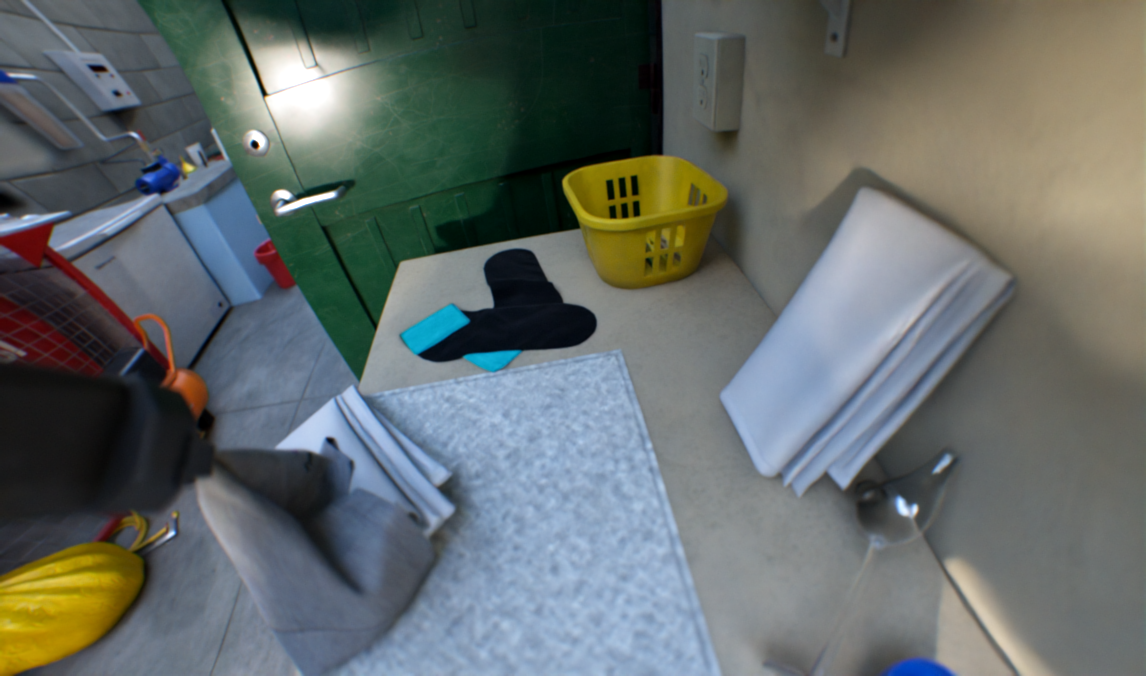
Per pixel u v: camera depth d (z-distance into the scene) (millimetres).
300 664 238
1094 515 168
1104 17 142
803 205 412
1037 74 162
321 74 598
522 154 799
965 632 231
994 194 199
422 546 286
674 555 309
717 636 264
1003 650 221
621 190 940
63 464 105
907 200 272
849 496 327
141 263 1638
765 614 270
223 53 507
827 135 347
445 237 871
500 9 632
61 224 1597
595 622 277
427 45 632
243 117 575
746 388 369
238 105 561
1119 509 160
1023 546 204
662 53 717
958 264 213
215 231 2020
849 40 283
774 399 342
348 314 884
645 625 272
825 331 305
